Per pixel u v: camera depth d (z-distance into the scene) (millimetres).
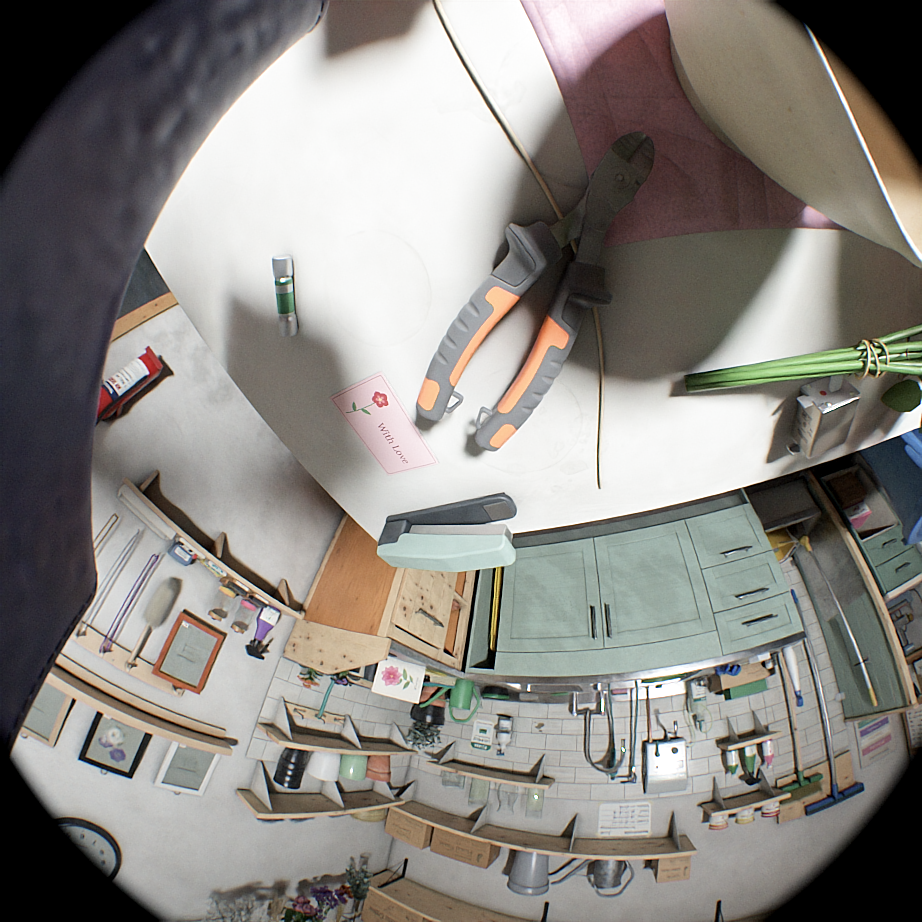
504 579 1640
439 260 138
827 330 95
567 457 216
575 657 1151
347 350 184
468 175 106
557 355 140
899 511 242
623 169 83
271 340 184
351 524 1522
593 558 1478
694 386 144
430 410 170
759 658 730
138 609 558
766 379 113
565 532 1743
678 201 91
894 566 419
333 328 173
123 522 587
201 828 334
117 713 314
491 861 733
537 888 534
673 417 174
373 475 270
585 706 1362
